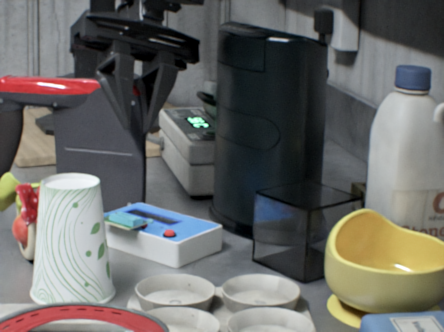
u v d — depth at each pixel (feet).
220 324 2.557
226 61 3.235
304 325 2.471
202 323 2.509
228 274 2.949
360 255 2.824
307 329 2.449
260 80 3.099
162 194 3.800
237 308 2.600
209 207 3.570
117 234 3.139
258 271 2.977
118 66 3.131
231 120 3.256
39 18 5.360
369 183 2.952
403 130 2.762
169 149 4.070
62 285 2.644
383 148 2.838
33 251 2.955
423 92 2.781
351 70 4.579
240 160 3.248
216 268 2.999
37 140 4.498
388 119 2.811
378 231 2.809
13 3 5.304
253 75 3.115
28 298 2.735
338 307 2.685
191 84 5.657
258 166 3.190
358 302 2.525
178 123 3.979
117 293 2.787
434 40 3.622
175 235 3.012
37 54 5.413
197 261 3.059
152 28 3.233
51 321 2.026
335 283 2.576
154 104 3.228
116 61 3.142
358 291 2.507
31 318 2.044
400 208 2.828
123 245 3.132
